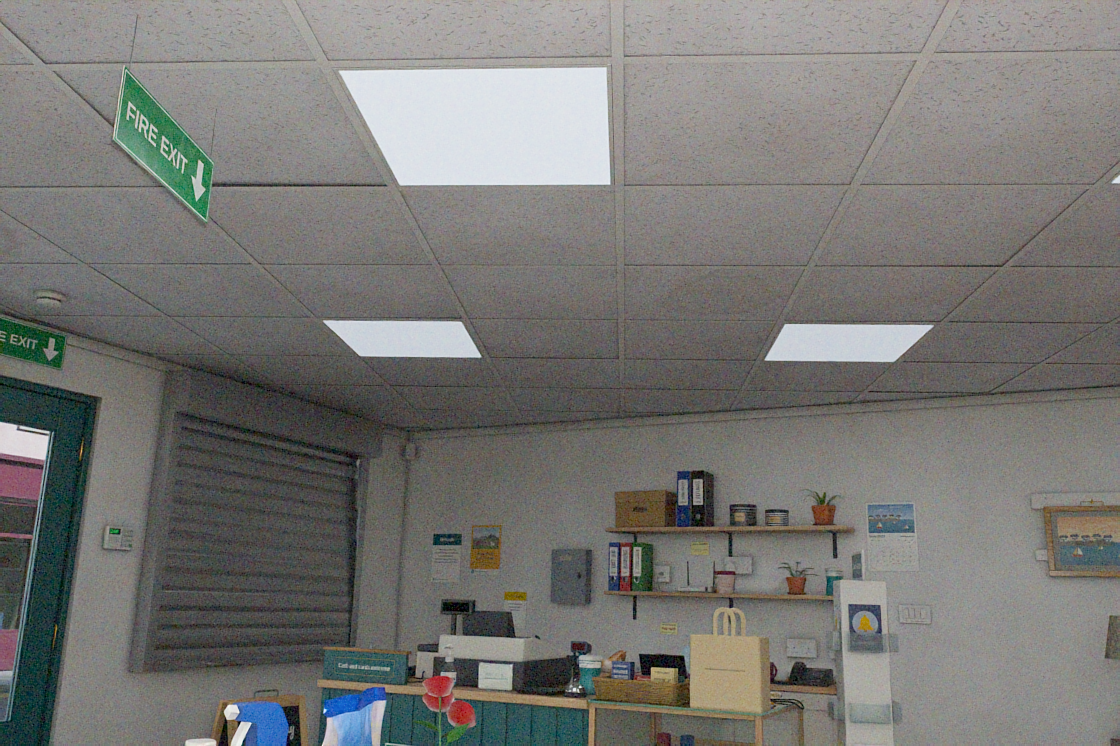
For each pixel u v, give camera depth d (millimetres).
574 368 4443
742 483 5177
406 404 5378
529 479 5772
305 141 2309
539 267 3119
